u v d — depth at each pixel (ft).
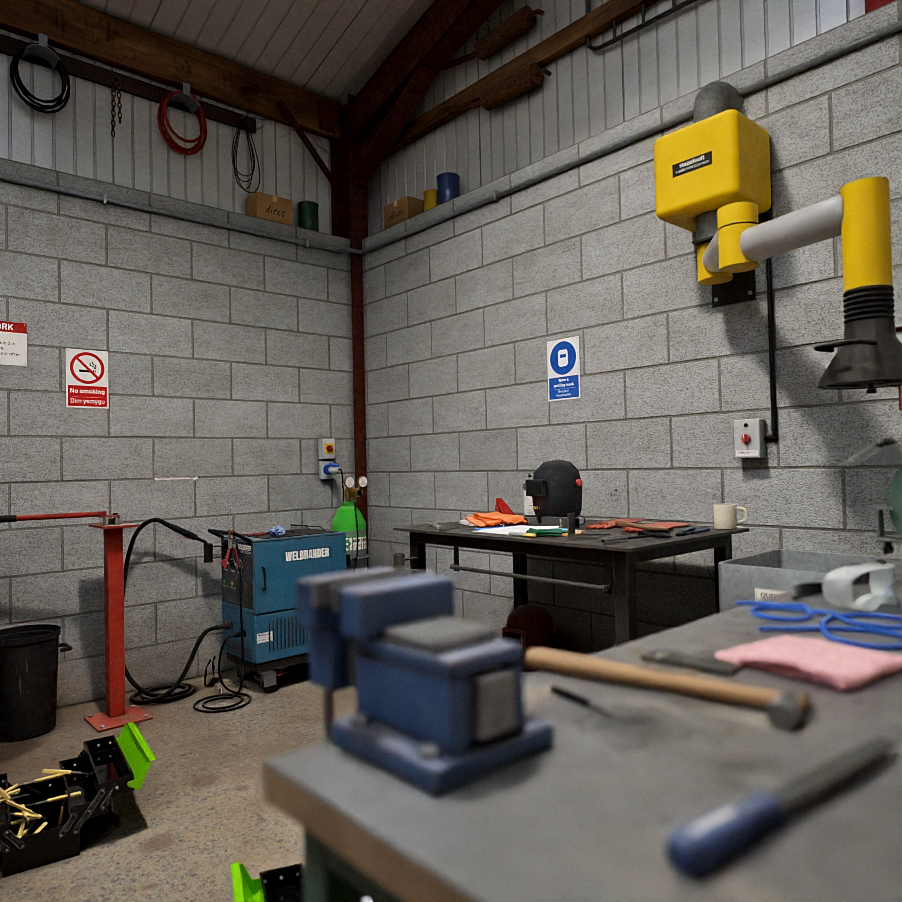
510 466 12.137
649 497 10.084
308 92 15.374
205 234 13.270
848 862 1.512
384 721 2.175
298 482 14.424
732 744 2.147
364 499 15.320
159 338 12.642
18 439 11.128
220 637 13.224
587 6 11.501
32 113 11.987
